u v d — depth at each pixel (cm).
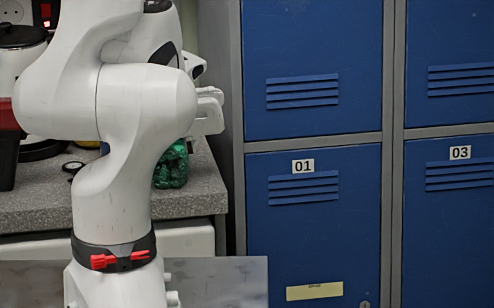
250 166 268.0
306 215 273.6
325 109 266.5
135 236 204.9
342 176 271.9
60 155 269.4
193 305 216.5
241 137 265.6
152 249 207.1
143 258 205.2
